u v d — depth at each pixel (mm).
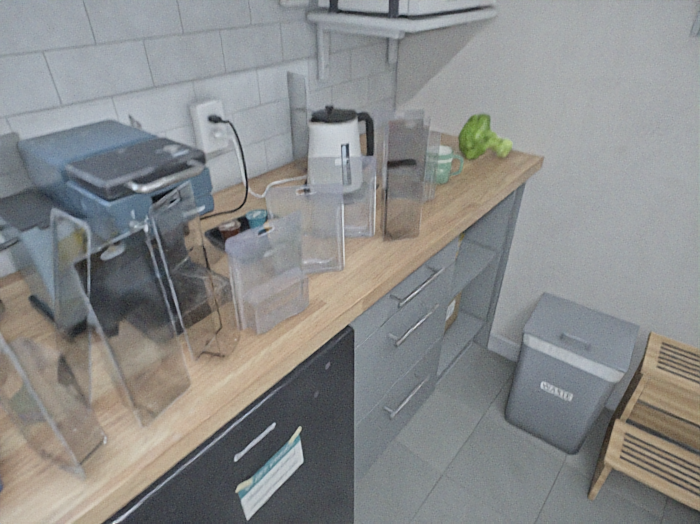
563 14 1291
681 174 1279
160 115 1057
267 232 1016
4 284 903
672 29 1154
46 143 716
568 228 1558
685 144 1243
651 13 1167
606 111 1329
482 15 1322
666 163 1291
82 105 922
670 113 1234
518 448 1615
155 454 597
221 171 1250
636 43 1214
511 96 1485
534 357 1468
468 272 1620
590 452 1603
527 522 1403
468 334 1860
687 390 1273
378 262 975
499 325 1941
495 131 1573
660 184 1323
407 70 1686
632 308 1539
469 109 1598
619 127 1326
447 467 1555
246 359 738
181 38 1030
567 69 1346
